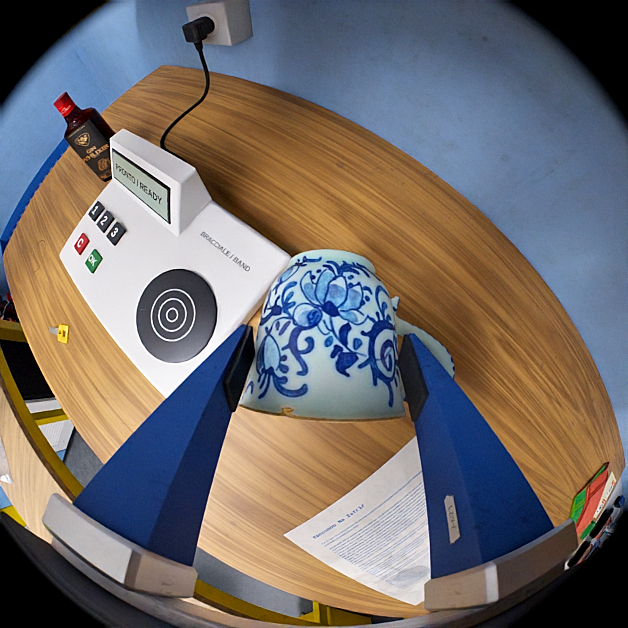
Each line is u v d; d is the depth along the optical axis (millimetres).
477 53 106
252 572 213
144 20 172
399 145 289
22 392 565
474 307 264
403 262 268
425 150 268
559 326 265
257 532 224
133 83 447
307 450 241
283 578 213
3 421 190
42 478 185
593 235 155
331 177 280
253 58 257
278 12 156
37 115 348
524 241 261
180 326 216
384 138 294
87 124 165
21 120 277
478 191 262
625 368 185
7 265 257
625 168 62
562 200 167
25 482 176
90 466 1029
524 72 88
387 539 224
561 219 186
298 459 239
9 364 566
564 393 252
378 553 221
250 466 236
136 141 191
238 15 157
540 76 78
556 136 118
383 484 236
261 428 243
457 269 269
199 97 301
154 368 214
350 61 202
